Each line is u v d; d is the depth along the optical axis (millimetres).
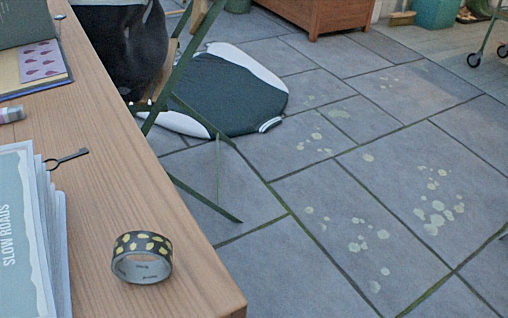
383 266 1090
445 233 1196
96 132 317
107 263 220
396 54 2277
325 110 1716
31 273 180
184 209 258
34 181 198
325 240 1157
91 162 288
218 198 1172
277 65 2030
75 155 290
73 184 268
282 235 1163
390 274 1069
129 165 288
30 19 415
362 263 1096
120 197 262
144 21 909
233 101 1665
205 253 232
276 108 1644
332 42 2331
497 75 2202
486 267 1091
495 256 1125
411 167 1447
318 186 1337
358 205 1277
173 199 264
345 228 1197
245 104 1653
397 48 2355
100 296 203
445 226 1219
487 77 2160
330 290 1023
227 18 2539
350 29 2539
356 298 1005
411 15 2677
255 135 1542
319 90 1853
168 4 2719
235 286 216
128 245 193
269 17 2602
